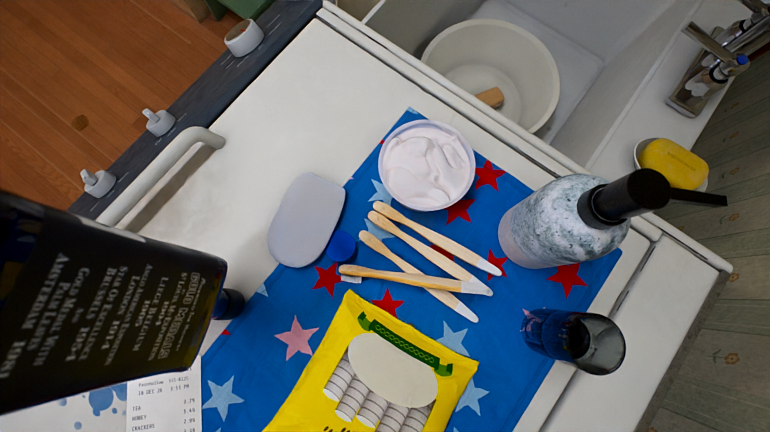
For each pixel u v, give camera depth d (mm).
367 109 402
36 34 1554
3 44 1543
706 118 511
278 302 352
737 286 466
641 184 202
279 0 496
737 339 419
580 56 891
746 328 418
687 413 413
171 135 413
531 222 281
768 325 397
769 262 448
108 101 1478
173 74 1507
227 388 335
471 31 806
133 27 1561
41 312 125
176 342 209
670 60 533
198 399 332
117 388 335
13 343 118
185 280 205
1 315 112
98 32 1556
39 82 1499
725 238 541
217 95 415
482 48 843
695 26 438
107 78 1503
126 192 338
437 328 347
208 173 385
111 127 1451
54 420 329
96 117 1461
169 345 204
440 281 332
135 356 178
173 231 370
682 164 456
